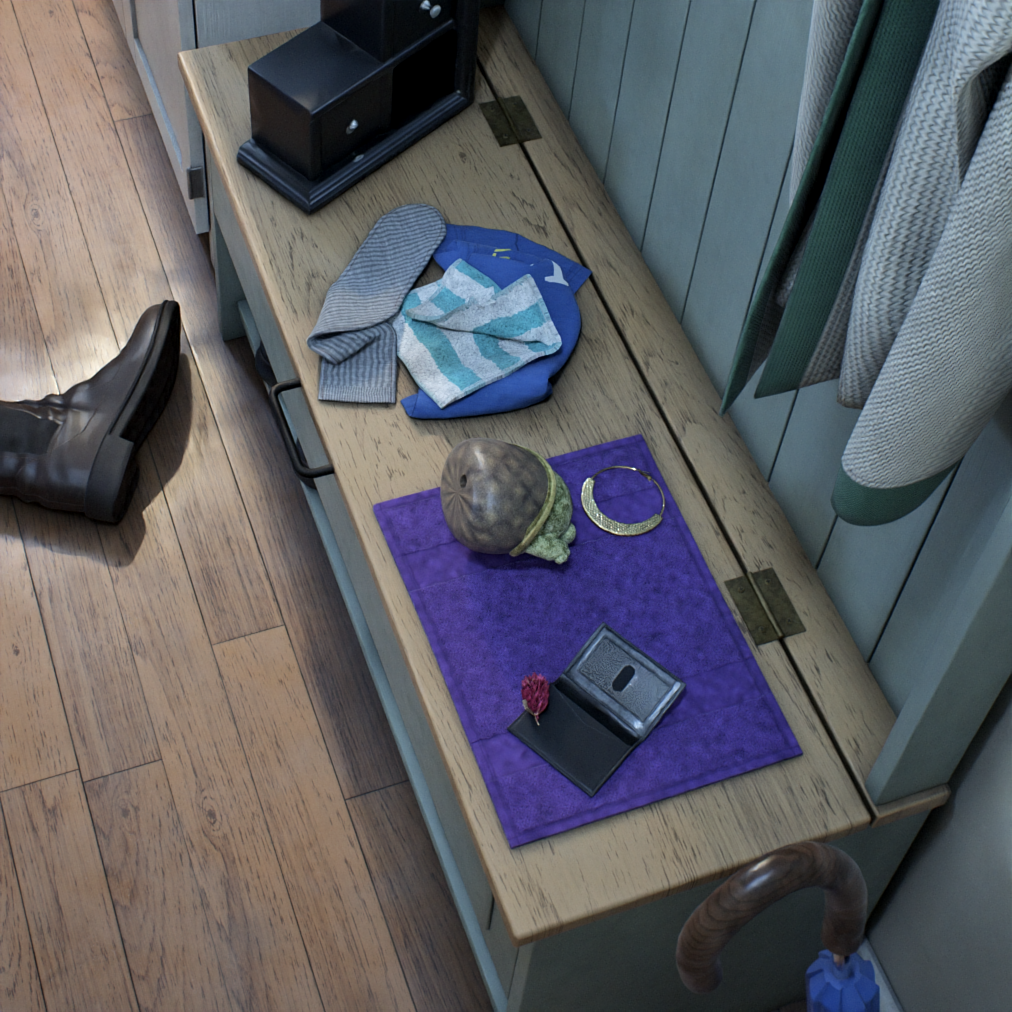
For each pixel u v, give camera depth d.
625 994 1.606
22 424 2.124
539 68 1.970
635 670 1.498
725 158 1.571
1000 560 1.182
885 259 1.071
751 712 1.499
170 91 2.294
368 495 1.617
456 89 1.911
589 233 1.827
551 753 1.463
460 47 1.866
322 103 1.758
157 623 2.054
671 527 1.608
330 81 1.777
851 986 1.129
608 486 1.632
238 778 1.943
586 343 1.739
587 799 1.444
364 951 1.834
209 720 1.983
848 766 1.482
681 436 1.676
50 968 1.807
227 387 2.266
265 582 2.095
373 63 1.796
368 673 2.029
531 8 1.950
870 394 1.118
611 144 1.819
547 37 1.924
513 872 1.408
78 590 2.075
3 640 2.031
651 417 1.688
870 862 1.562
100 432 2.123
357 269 1.774
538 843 1.423
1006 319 1.050
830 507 1.534
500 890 1.398
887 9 0.956
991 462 1.270
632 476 1.640
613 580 1.571
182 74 1.955
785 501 1.619
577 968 1.505
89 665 2.017
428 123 1.893
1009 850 1.449
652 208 1.756
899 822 1.507
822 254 1.103
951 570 1.360
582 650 1.511
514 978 1.522
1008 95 0.903
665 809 1.447
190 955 1.823
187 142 2.206
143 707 1.989
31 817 1.904
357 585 1.776
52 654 2.023
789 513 1.617
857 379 1.179
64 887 1.859
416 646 1.526
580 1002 1.578
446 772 1.574
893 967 1.717
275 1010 1.793
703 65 1.569
